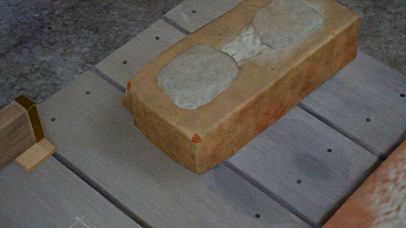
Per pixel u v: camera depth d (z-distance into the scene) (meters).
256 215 1.041
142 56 1.206
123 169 1.093
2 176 1.098
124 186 1.078
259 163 1.088
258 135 1.114
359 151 1.090
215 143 1.057
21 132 1.089
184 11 1.254
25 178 1.094
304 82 1.125
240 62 1.098
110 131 1.131
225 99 1.063
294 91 1.119
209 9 1.254
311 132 1.112
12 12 1.960
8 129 1.072
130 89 1.093
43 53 1.879
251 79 1.080
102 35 1.902
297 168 1.080
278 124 1.123
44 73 1.845
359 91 1.148
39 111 1.157
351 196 0.971
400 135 1.102
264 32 1.113
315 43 1.111
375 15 1.894
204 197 1.062
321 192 1.057
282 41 1.106
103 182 1.083
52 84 1.825
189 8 1.257
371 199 0.966
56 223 1.052
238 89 1.072
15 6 1.971
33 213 1.062
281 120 1.126
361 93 1.146
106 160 1.103
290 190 1.061
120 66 1.197
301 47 1.108
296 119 1.126
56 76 1.838
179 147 1.064
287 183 1.067
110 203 1.065
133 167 1.094
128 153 1.108
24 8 1.966
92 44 1.888
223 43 1.119
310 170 1.077
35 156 1.105
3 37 1.915
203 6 1.258
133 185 1.078
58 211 1.062
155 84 1.084
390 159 0.997
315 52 1.108
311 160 1.086
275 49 1.108
